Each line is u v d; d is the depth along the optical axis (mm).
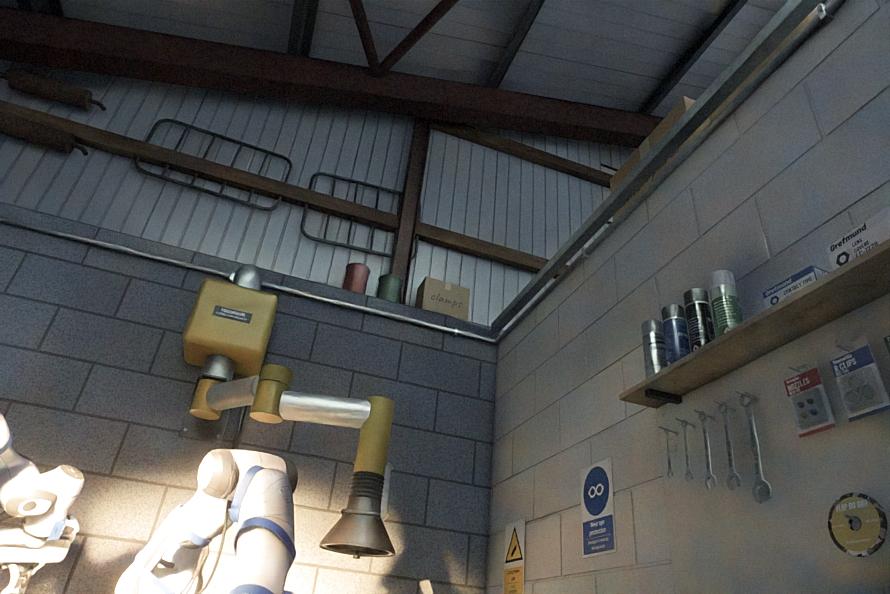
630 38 4235
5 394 2347
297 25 3513
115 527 2264
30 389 2386
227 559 2344
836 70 1456
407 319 3135
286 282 3018
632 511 1790
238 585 1042
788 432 1312
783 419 1333
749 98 1747
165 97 3550
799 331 1327
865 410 1128
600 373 2176
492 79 4154
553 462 2339
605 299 2270
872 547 1036
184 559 1414
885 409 1093
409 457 2805
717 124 1845
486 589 2637
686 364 1515
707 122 2218
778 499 1293
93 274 2696
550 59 4292
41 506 1518
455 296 3382
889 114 1284
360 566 2502
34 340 2477
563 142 4657
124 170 3218
